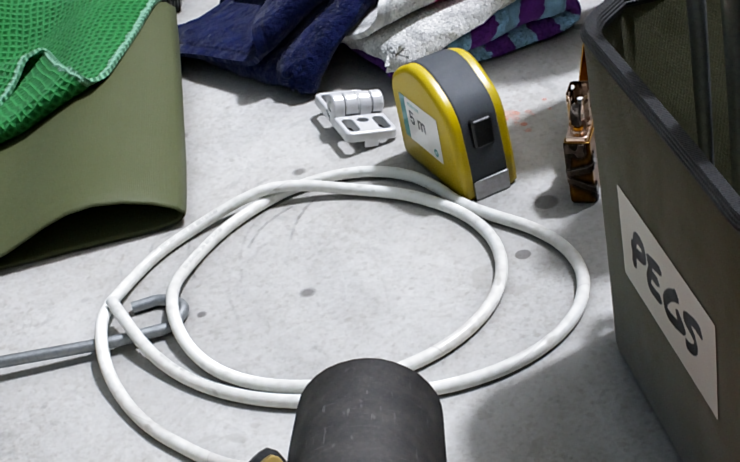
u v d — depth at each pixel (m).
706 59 0.467
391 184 0.684
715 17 0.486
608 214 0.493
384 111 0.753
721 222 0.362
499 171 0.656
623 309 0.508
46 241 0.689
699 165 0.369
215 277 0.638
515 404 0.526
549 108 0.724
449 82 0.642
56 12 0.919
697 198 0.378
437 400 0.483
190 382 0.564
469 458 0.504
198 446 0.527
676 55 0.491
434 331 0.575
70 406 0.570
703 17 0.457
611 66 0.430
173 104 0.768
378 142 0.719
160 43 0.830
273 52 0.794
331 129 0.745
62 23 0.900
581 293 0.570
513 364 0.539
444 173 0.664
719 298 0.382
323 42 0.770
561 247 0.603
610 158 0.467
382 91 0.774
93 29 0.840
